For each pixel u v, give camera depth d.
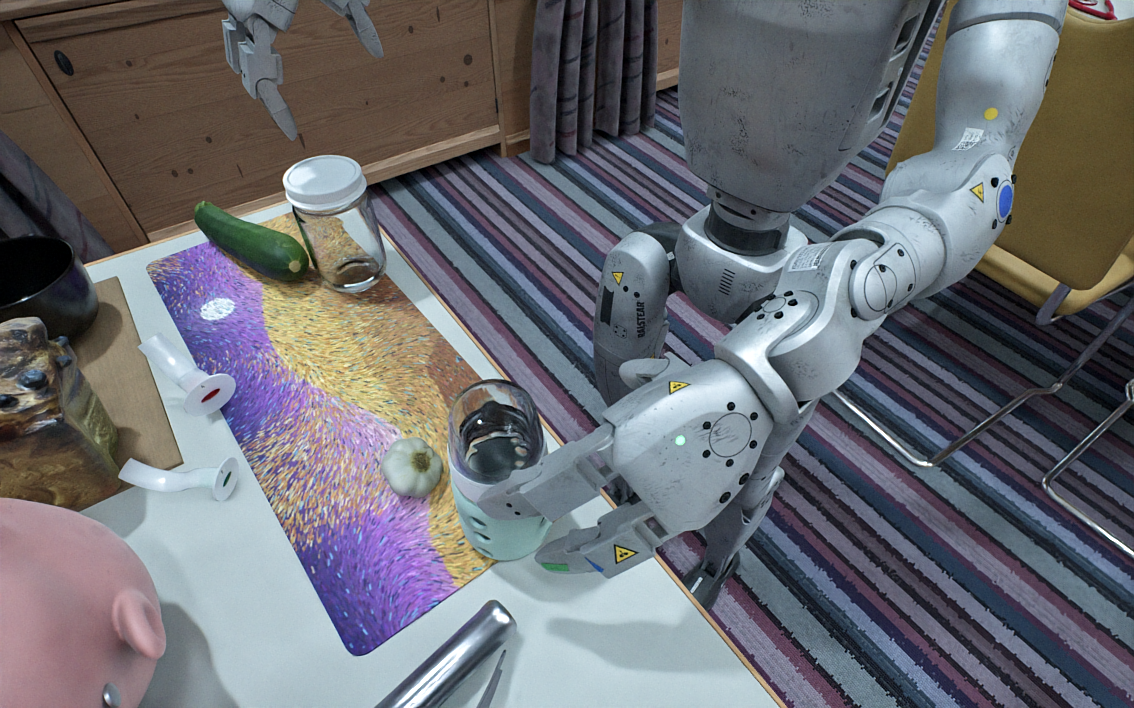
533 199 2.112
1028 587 1.231
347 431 0.550
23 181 1.370
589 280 1.834
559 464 0.333
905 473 1.404
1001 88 0.400
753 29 0.507
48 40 1.371
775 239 0.686
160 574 0.463
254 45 0.487
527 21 2.015
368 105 1.878
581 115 2.219
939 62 1.040
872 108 0.555
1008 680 1.115
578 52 1.995
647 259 0.787
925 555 1.273
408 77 1.898
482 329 1.689
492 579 0.465
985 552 1.279
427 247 1.926
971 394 1.564
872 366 1.622
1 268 0.603
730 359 0.338
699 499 0.339
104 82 1.473
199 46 1.539
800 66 0.504
